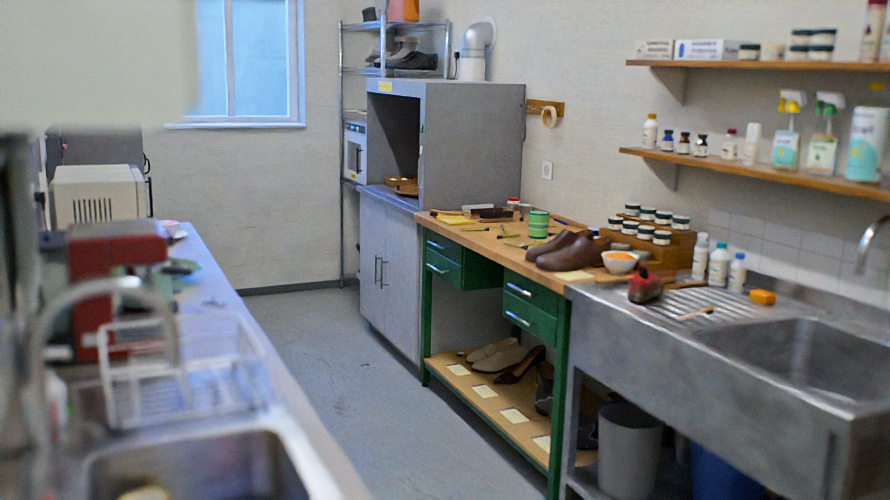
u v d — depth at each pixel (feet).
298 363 13.611
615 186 10.704
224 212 16.766
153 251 5.742
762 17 8.199
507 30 13.087
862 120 6.726
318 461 4.418
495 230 11.135
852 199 7.386
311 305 16.864
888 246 7.085
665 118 9.683
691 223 9.397
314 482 4.204
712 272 8.568
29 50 2.816
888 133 7.006
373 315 14.652
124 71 2.963
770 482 6.029
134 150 13.065
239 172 16.714
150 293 3.859
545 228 10.611
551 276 8.762
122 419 4.913
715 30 8.817
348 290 18.046
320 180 17.511
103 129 12.795
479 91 12.326
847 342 7.160
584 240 9.087
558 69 11.774
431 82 11.953
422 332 12.560
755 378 6.066
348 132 17.011
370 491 9.608
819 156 7.201
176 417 4.807
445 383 11.908
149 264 6.083
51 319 3.693
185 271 6.134
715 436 6.541
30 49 2.817
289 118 17.469
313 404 12.001
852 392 7.126
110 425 4.834
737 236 8.705
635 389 7.484
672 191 9.579
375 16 16.565
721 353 6.482
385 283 13.910
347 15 16.953
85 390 5.329
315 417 4.989
